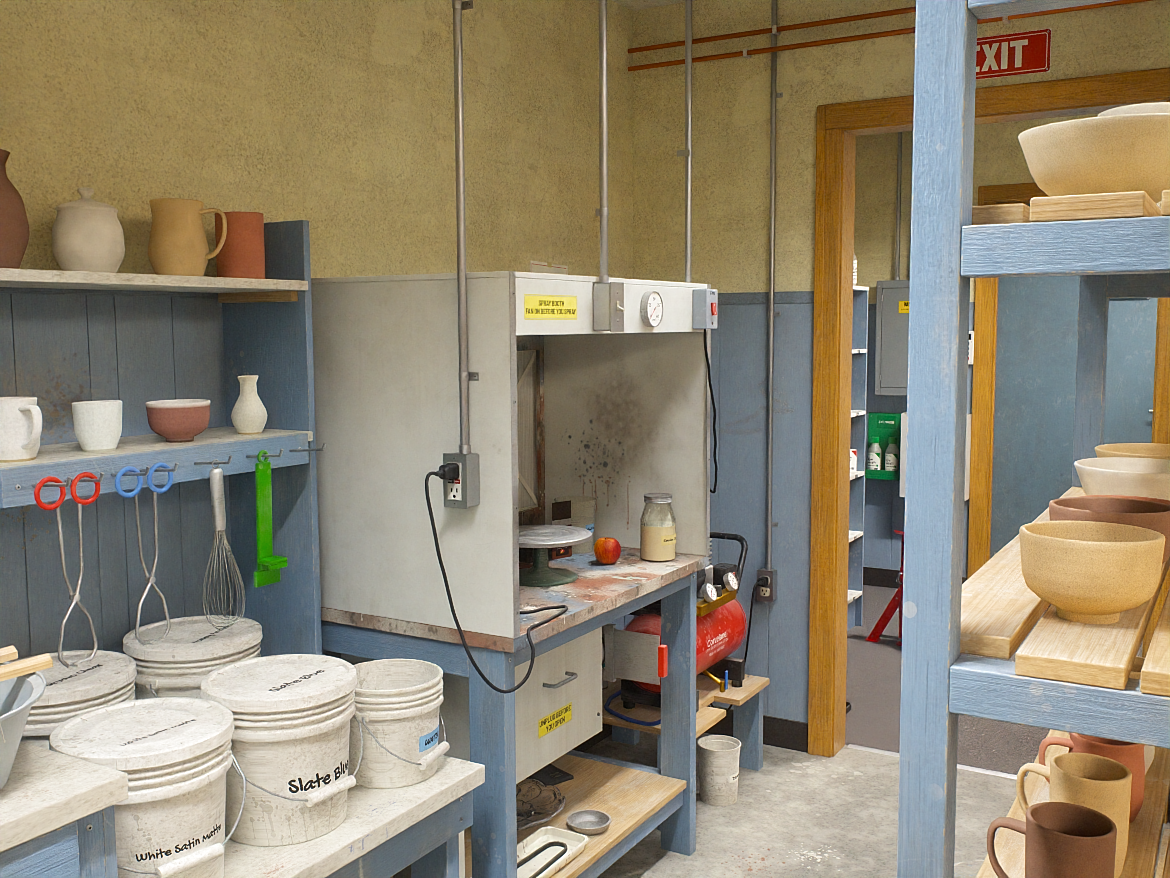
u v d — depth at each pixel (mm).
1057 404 5704
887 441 6076
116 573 2209
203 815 1623
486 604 2239
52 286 1947
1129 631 915
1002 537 5897
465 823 2154
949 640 884
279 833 1812
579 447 3161
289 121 2546
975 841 3131
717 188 3782
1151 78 3089
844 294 3625
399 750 2032
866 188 6020
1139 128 900
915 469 886
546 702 2646
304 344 2267
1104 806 1180
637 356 3042
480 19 3141
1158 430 3156
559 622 2359
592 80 3674
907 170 5903
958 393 869
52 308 2067
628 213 3923
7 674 1455
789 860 3027
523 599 2528
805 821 3263
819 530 3686
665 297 2711
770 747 3835
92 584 2164
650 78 3871
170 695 2062
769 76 3656
